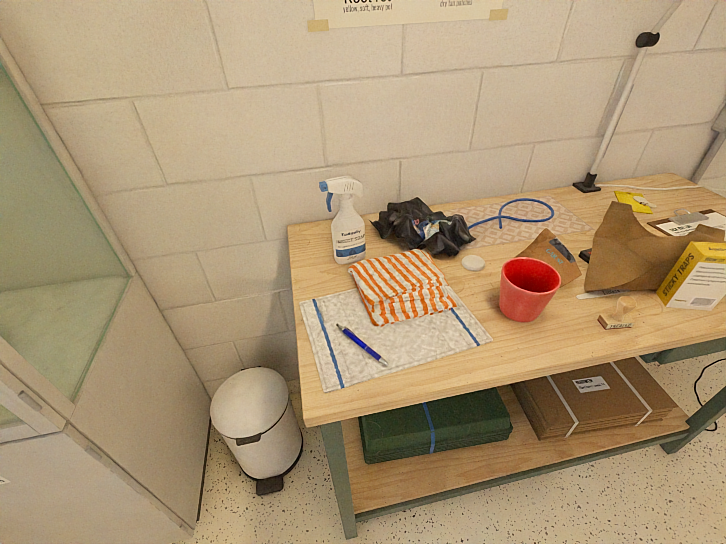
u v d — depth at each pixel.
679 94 1.024
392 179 1.005
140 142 0.813
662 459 1.304
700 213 0.974
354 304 0.757
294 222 1.026
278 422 1.116
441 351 0.656
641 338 0.669
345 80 0.820
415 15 0.765
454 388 0.607
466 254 0.885
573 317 0.714
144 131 0.800
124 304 0.916
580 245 0.898
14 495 0.745
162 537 1.046
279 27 0.732
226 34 0.721
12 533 0.845
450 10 0.773
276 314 1.242
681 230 0.927
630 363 1.295
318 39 0.759
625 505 1.197
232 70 0.762
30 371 0.595
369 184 1.000
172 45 0.714
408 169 0.995
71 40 0.678
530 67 0.888
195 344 1.252
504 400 1.310
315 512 1.211
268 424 1.080
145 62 0.722
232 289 1.133
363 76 0.822
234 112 0.814
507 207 1.052
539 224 0.977
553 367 0.634
